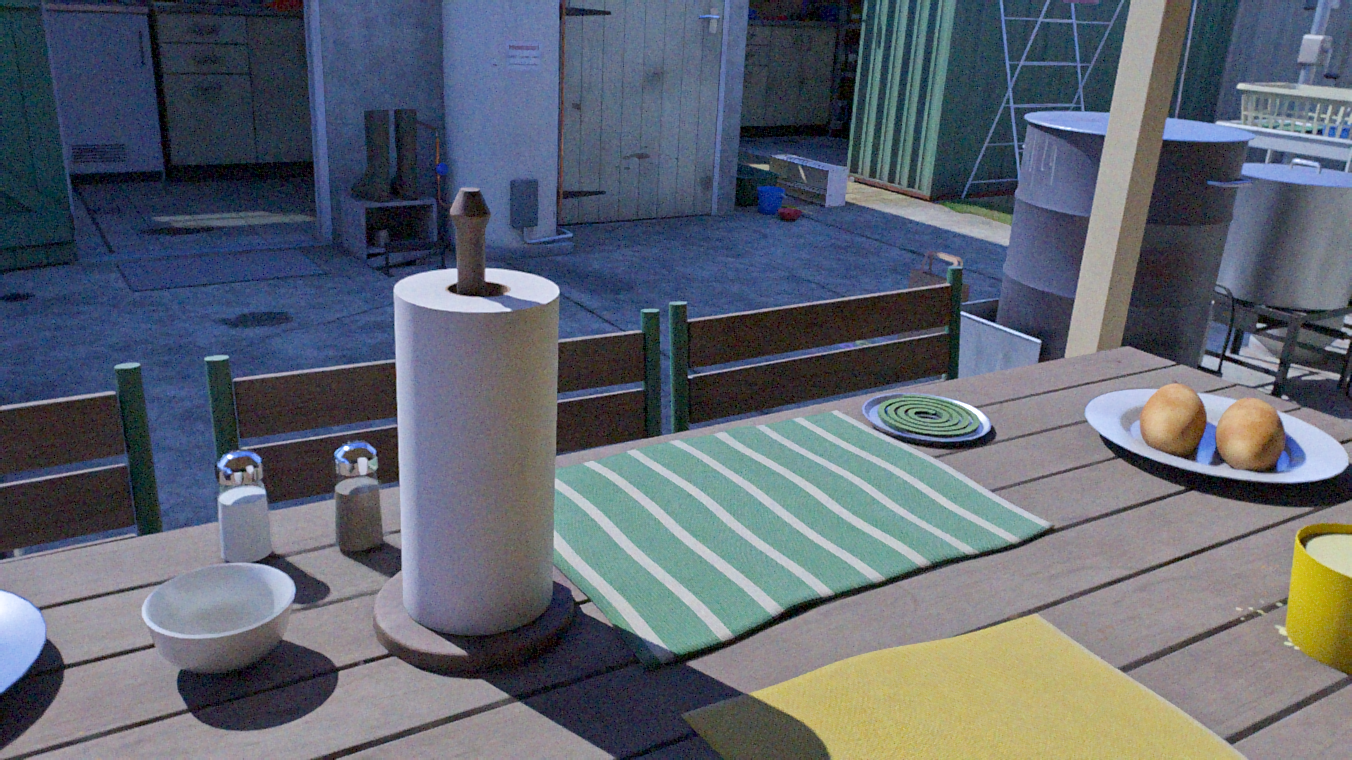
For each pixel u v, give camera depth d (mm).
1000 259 5228
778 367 1410
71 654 719
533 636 739
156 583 807
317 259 4544
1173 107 7512
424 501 708
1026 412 1231
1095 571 897
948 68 6281
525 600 743
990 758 669
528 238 4733
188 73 6121
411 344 678
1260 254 3454
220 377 1046
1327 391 3658
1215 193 2815
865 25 6788
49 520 1001
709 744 666
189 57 5641
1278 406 1295
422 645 723
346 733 659
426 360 674
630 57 5269
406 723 670
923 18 6401
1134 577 901
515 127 4542
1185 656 787
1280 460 1127
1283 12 7327
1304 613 794
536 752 652
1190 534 969
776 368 1409
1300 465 1091
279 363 3366
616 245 5073
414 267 4510
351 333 3673
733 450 1077
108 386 3117
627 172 5460
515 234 4696
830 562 879
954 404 1214
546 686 713
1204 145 2747
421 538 719
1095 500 1023
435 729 667
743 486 1005
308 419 1099
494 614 732
